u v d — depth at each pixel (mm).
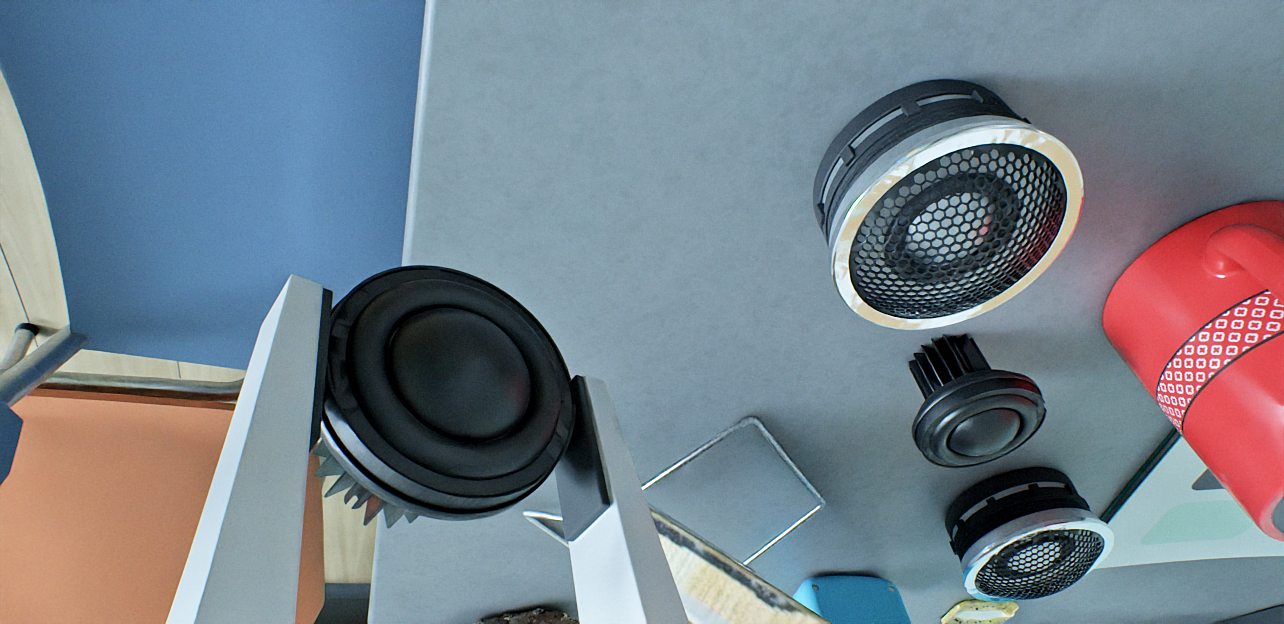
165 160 534
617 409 326
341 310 137
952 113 224
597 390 164
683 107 235
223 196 560
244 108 519
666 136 241
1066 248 298
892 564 454
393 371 135
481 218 252
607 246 266
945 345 321
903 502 409
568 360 302
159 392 701
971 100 229
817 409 345
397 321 141
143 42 478
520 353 151
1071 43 239
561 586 419
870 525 420
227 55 492
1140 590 530
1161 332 291
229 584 89
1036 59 241
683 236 268
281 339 120
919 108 227
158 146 527
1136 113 260
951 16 227
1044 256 248
